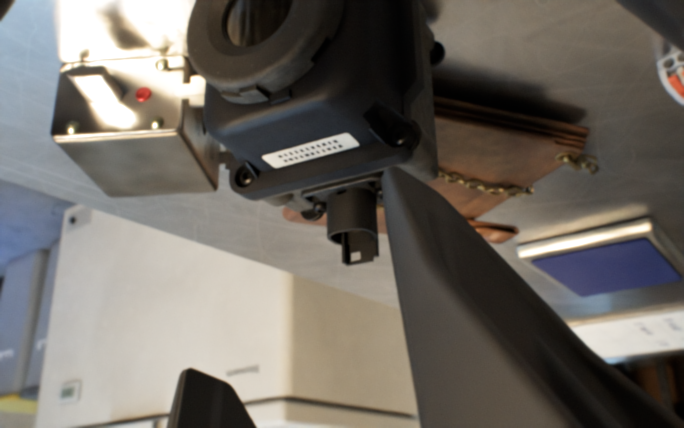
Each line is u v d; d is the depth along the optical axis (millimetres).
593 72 261
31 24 230
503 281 116
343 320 1870
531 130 283
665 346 690
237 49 181
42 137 298
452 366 85
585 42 244
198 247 1998
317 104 174
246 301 1808
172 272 2041
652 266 438
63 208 2650
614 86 270
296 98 176
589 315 589
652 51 250
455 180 310
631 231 393
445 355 87
